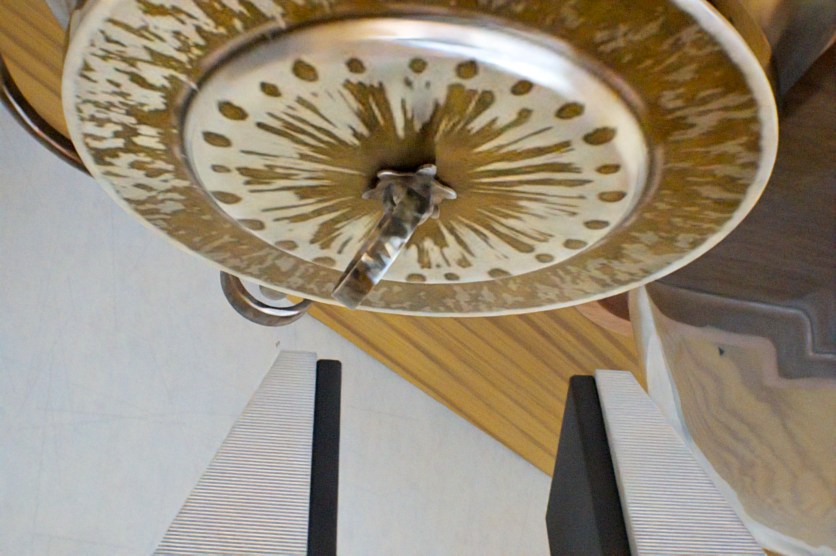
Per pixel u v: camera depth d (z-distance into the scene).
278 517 0.101
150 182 0.209
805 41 0.207
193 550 0.098
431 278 0.218
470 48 0.173
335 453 0.110
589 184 0.194
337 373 0.118
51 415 0.346
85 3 0.182
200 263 0.402
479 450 0.493
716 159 0.194
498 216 0.202
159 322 0.384
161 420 0.376
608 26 0.172
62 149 0.241
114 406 0.364
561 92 0.178
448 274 0.216
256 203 0.204
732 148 0.192
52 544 0.337
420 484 0.461
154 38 0.181
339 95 0.181
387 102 0.182
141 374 0.374
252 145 0.192
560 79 0.177
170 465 0.375
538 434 0.487
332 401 0.115
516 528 0.500
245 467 0.106
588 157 0.189
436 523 0.463
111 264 0.374
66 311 0.358
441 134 0.186
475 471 0.488
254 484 0.104
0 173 0.350
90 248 0.369
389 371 0.462
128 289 0.377
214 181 0.200
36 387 0.344
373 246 0.183
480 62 0.174
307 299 0.245
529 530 0.507
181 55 0.183
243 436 0.109
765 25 0.187
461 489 0.479
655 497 0.107
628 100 0.183
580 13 0.171
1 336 0.339
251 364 0.409
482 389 0.461
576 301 0.230
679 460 0.111
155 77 0.187
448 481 0.474
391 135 0.188
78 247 0.366
